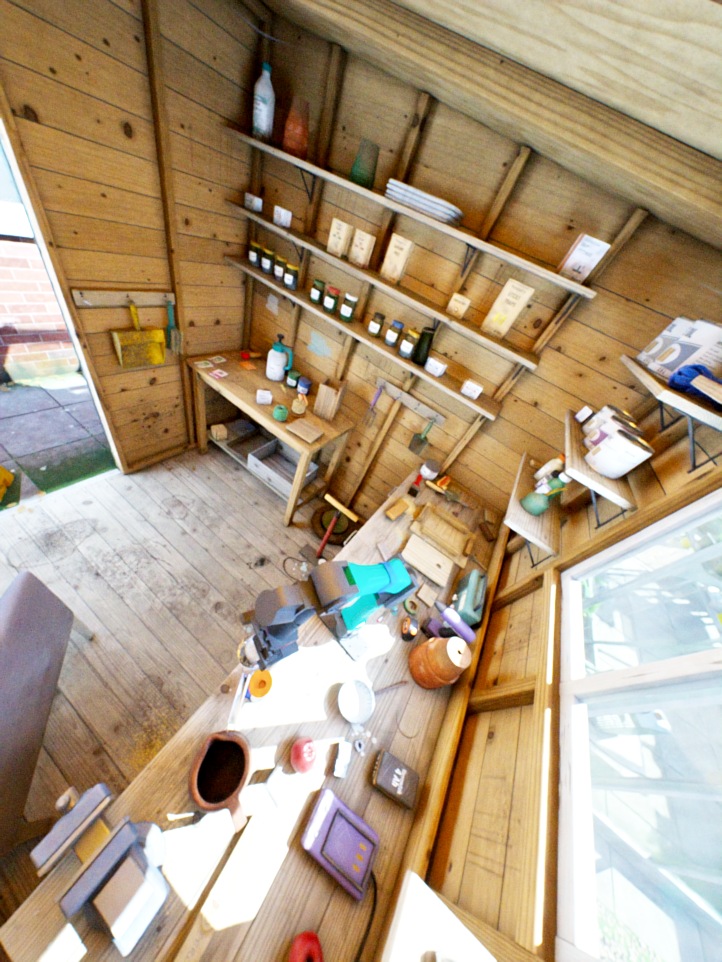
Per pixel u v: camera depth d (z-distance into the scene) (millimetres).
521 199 1095
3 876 932
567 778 524
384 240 1382
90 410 2368
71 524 1722
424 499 1591
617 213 988
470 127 1081
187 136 1292
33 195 1036
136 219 1324
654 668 519
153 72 1088
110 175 1181
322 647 913
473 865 582
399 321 1447
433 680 864
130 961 486
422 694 912
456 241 1260
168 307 1568
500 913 490
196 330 1875
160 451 2236
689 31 383
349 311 1490
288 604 454
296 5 1033
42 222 1089
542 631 791
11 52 875
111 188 1205
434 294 1399
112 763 1160
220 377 1824
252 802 652
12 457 1898
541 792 516
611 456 831
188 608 1618
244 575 1844
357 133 1273
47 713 985
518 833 549
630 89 527
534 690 689
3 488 1716
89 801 515
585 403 1276
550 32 512
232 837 606
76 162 1094
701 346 760
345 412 2038
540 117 652
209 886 558
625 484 868
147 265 1461
